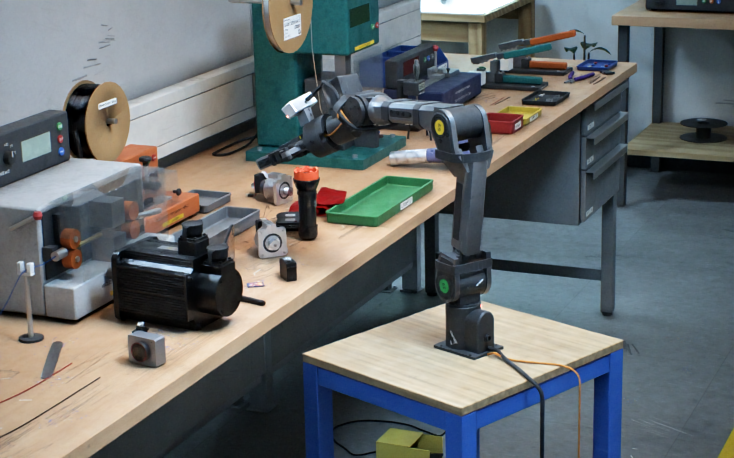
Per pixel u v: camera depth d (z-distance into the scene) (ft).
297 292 10.121
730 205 22.358
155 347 8.869
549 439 14.832
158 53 13.179
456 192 9.363
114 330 9.515
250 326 9.529
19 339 9.360
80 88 11.121
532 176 16.485
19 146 10.138
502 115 14.538
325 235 11.326
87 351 9.183
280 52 12.381
